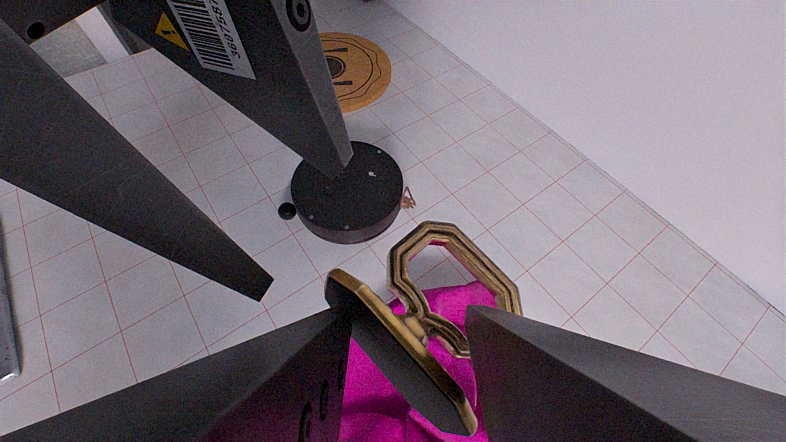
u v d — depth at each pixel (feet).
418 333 0.369
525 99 1.638
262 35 0.237
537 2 1.344
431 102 1.674
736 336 1.126
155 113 1.577
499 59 1.644
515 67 1.591
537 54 1.463
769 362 1.085
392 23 2.026
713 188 1.160
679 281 1.224
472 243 0.454
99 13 1.808
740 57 0.937
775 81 0.902
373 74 1.720
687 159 1.183
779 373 1.068
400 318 0.379
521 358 0.204
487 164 1.480
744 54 0.927
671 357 1.086
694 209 1.247
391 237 1.280
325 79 0.278
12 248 1.204
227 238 0.218
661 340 1.113
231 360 0.166
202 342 1.064
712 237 1.243
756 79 0.932
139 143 1.479
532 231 1.313
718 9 0.924
